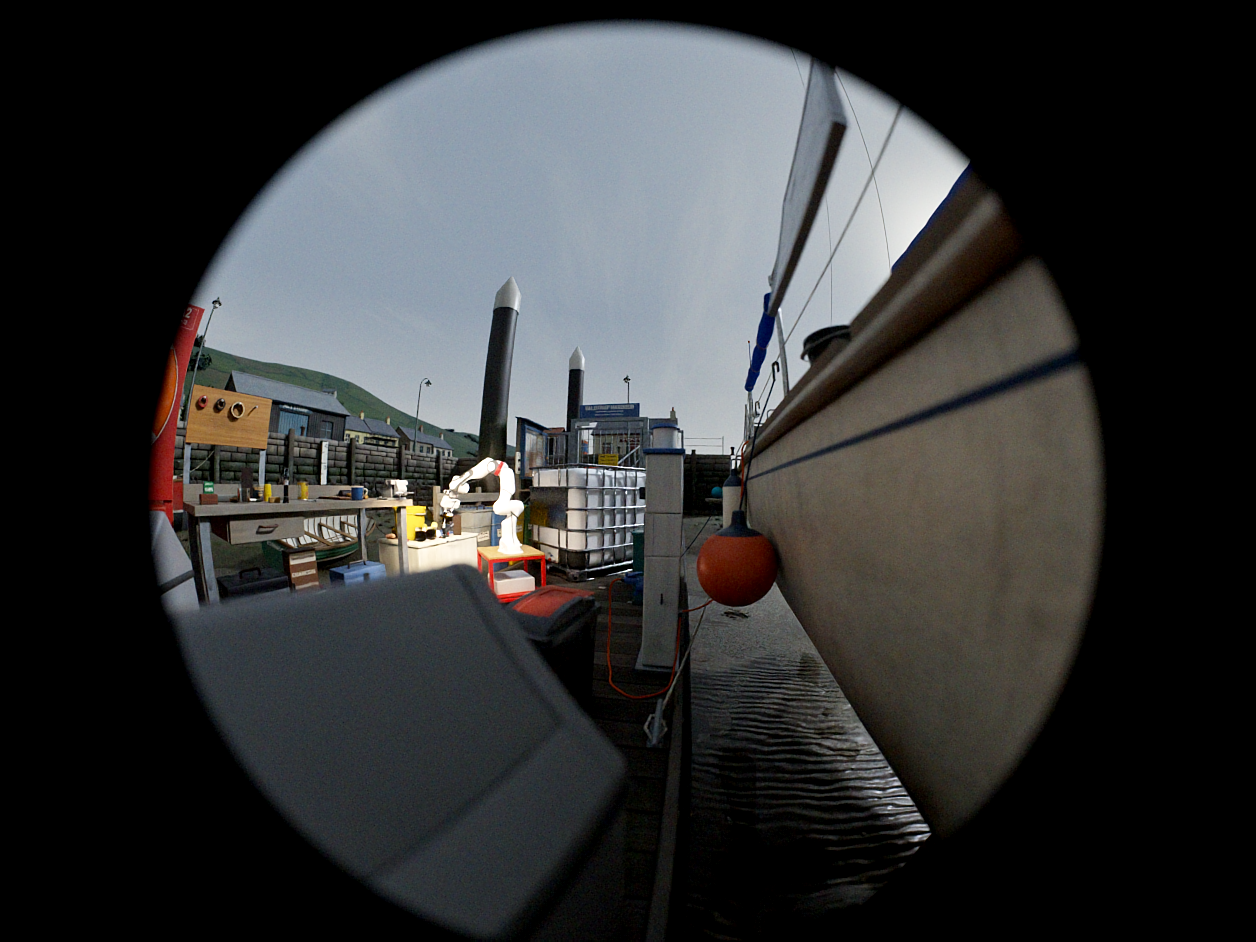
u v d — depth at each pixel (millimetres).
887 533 386
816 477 655
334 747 101
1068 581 85
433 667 200
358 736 119
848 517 514
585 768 222
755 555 1142
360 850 62
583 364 8018
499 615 290
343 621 164
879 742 486
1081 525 76
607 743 264
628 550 3673
